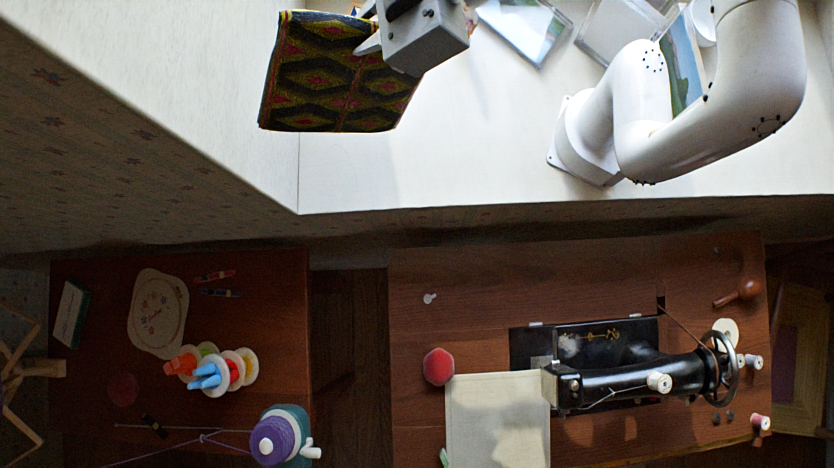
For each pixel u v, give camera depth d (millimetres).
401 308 917
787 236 1516
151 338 941
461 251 927
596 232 1132
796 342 1201
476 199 746
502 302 910
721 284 891
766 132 302
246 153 543
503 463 867
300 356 933
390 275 927
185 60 387
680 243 907
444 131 763
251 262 963
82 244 939
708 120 333
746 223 1089
